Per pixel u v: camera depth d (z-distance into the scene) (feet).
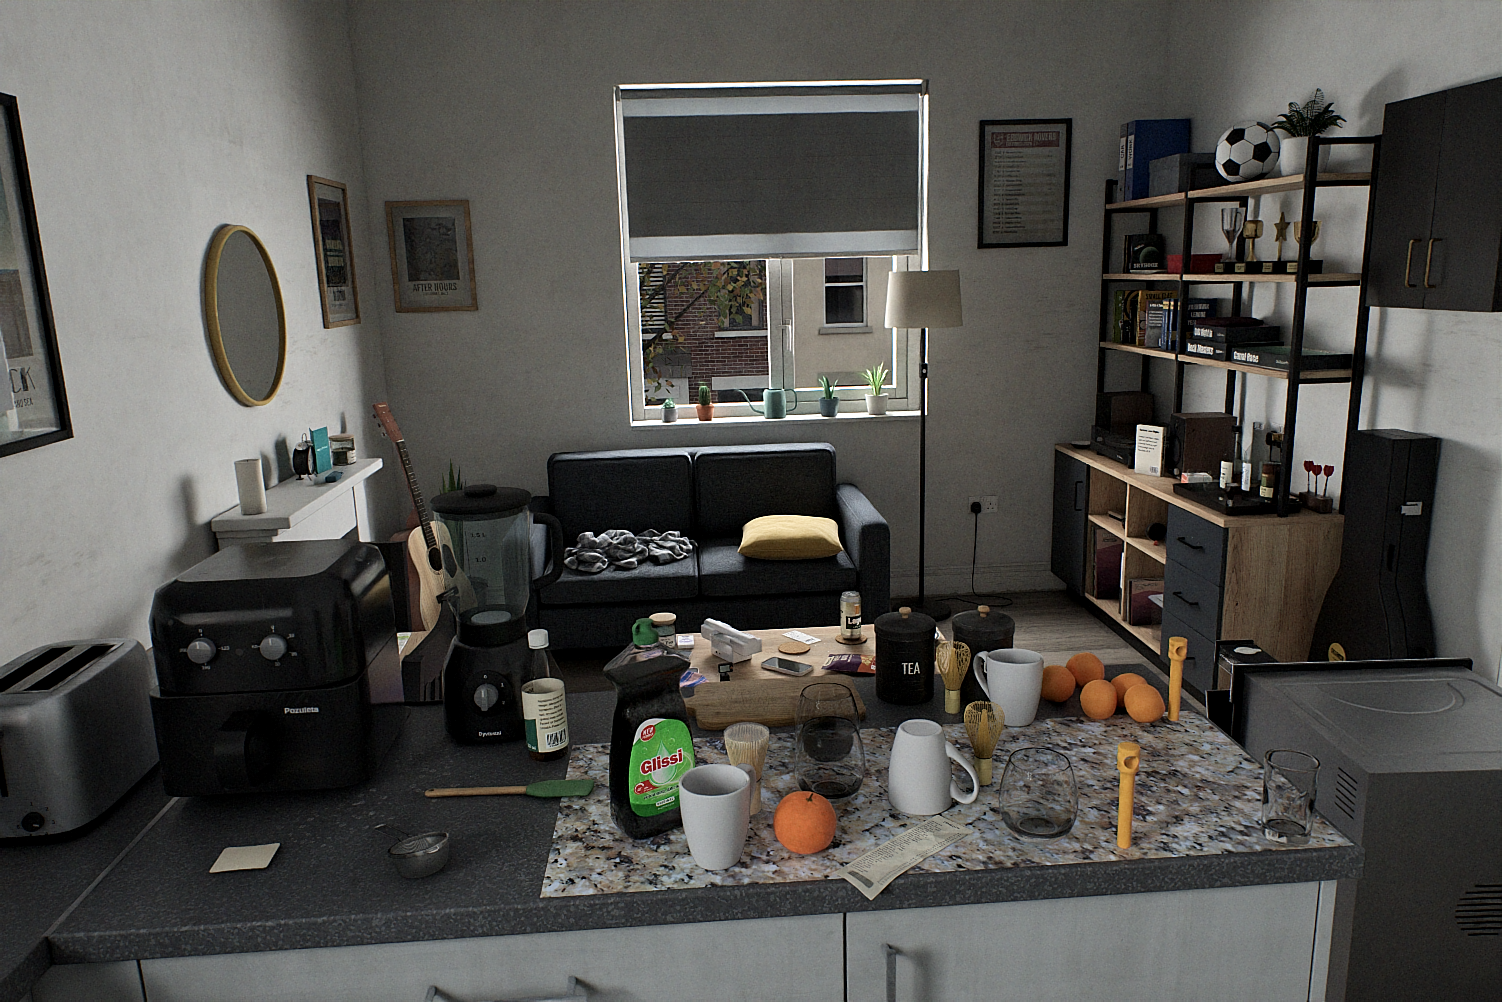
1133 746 4.085
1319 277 11.181
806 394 16.890
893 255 16.215
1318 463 12.381
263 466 11.153
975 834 4.295
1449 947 7.287
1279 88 12.848
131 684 4.851
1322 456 12.298
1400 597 10.499
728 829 4.012
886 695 5.614
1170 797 4.546
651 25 15.119
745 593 13.961
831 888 3.983
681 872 4.083
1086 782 4.697
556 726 5.005
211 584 4.538
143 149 8.895
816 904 3.993
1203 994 4.278
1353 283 11.221
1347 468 11.576
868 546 13.962
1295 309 11.199
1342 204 11.735
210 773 4.606
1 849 4.401
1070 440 16.877
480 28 14.970
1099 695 5.251
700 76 15.313
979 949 4.160
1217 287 14.519
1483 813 7.068
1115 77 15.722
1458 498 10.165
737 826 4.032
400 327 15.776
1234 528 11.633
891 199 16.059
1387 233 10.574
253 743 4.590
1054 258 16.236
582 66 15.172
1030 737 5.156
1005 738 5.153
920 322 14.894
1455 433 10.168
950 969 4.170
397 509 16.278
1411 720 7.767
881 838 4.285
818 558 14.303
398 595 9.260
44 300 7.313
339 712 4.597
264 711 4.563
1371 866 7.146
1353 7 11.406
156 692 4.577
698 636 11.468
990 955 4.169
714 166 15.783
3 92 7.052
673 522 15.400
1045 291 16.336
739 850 4.092
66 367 7.643
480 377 16.016
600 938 4.033
